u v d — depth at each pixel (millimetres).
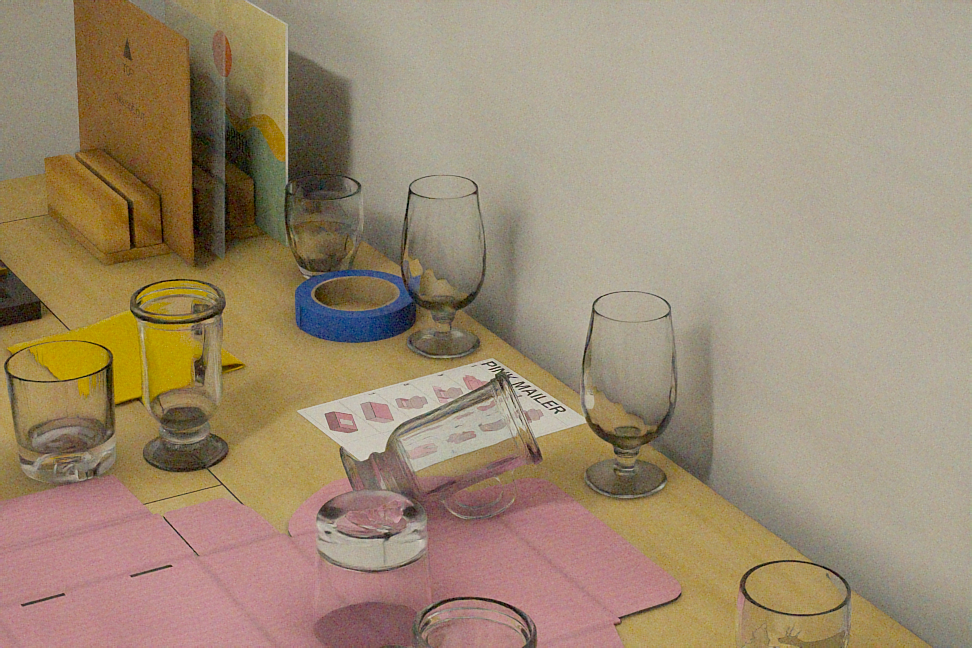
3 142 2480
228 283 2177
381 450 1860
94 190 2229
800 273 1685
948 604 1610
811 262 1670
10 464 1833
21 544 1709
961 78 1485
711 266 1787
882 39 1547
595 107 1891
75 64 2490
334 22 2297
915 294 1572
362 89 2272
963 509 1574
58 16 2460
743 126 1711
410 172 2216
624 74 1841
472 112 2080
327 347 2045
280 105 2182
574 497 1790
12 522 1740
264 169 2242
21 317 2087
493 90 2037
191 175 2148
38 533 1724
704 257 1793
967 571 1584
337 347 2045
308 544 1712
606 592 1651
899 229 1573
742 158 1720
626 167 1867
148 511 1758
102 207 2189
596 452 1861
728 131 1729
